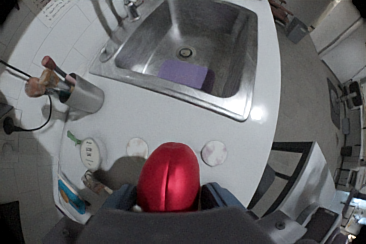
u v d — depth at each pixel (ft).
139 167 0.799
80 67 0.862
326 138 3.400
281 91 3.855
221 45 1.542
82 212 0.669
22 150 0.315
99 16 0.709
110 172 0.798
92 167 0.712
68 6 0.307
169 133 0.827
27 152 0.378
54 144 0.756
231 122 0.822
